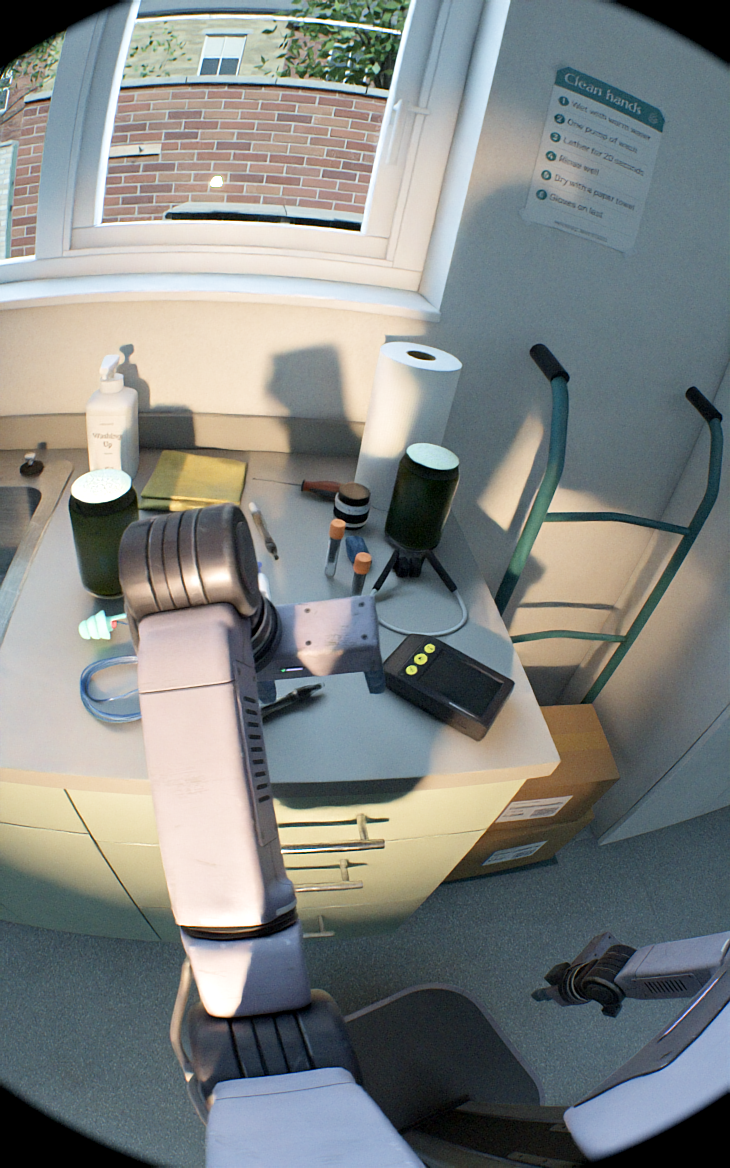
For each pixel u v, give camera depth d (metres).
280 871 0.293
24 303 0.653
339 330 0.808
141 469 0.815
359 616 0.409
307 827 0.593
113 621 0.555
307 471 0.882
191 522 0.308
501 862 1.256
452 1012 0.806
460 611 0.693
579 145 0.625
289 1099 0.146
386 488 0.808
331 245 0.839
